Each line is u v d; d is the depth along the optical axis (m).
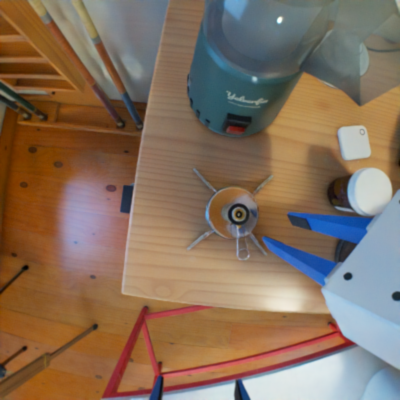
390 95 0.457
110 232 1.338
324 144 0.449
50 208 1.327
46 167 1.330
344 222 0.227
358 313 0.135
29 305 1.312
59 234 1.327
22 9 0.451
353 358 0.634
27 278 1.314
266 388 0.623
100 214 1.343
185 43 0.442
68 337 1.318
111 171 1.344
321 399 0.628
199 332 1.347
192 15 0.444
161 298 0.434
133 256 0.433
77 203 1.334
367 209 0.349
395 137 0.455
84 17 0.458
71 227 1.330
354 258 0.163
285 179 0.445
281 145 0.445
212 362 1.347
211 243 0.438
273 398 0.623
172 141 0.438
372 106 0.454
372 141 0.453
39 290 1.316
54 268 1.322
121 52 0.714
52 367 1.309
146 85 0.943
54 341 1.313
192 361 1.343
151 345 1.213
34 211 1.323
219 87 0.291
